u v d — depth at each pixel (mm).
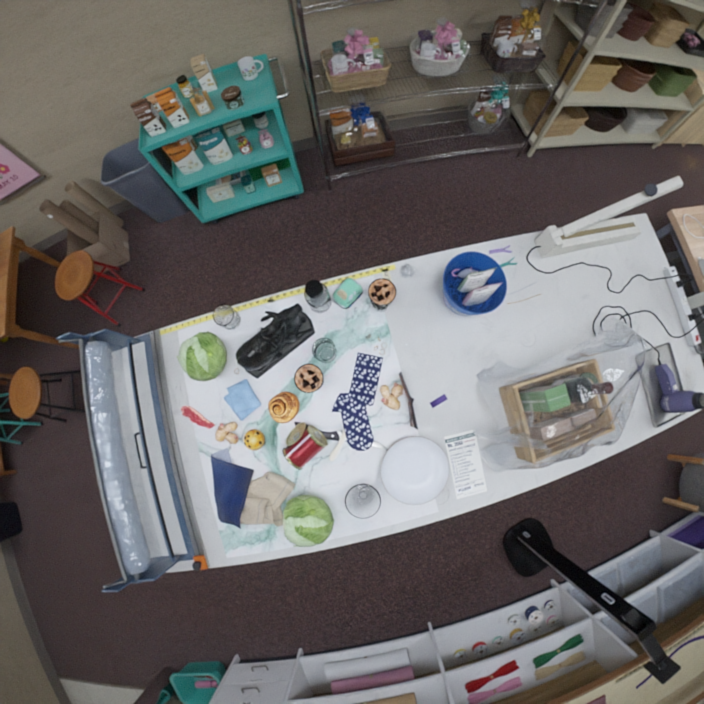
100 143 1607
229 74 1416
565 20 1315
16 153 1360
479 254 1027
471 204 2165
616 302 1114
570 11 1327
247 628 1757
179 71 1383
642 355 1071
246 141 1642
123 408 1102
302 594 1793
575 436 1006
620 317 1105
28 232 1993
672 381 990
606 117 1949
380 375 1095
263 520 1013
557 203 2158
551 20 1415
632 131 2104
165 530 960
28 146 1366
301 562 1828
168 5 1023
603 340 1093
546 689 1188
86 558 1837
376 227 2151
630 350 1083
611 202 2156
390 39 1525
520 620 1607
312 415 1080
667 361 1063
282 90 1725
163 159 1814
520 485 1024
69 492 1917
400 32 1487
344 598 1784
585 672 1188
